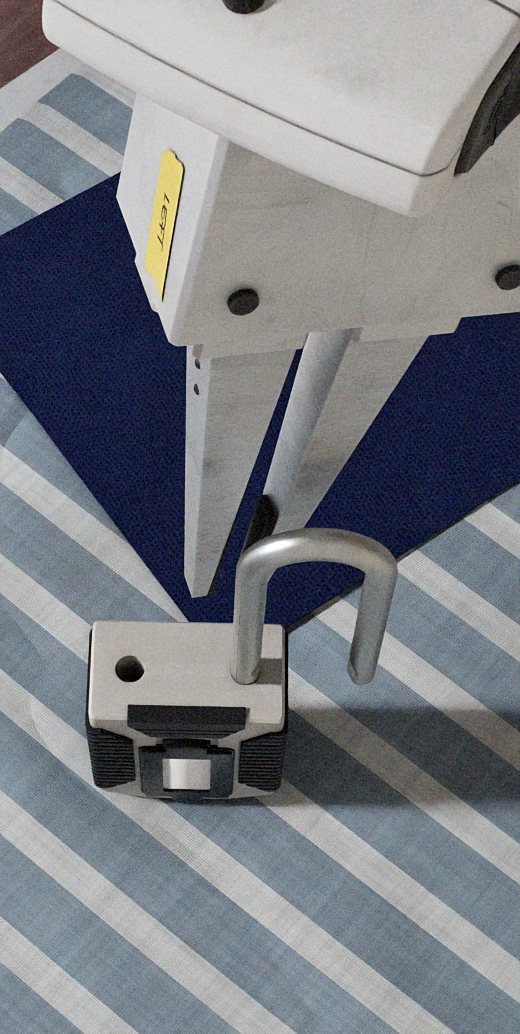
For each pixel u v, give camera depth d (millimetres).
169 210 338
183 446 613
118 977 533
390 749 570
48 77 1482
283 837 555
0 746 565
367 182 244
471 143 247
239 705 503
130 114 681
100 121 679
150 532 598
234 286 341
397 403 625
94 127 677
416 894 549
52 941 537
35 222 654
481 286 365
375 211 336
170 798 560
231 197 321
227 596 589
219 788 545
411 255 350
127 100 684
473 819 560
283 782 564
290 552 435
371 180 243
